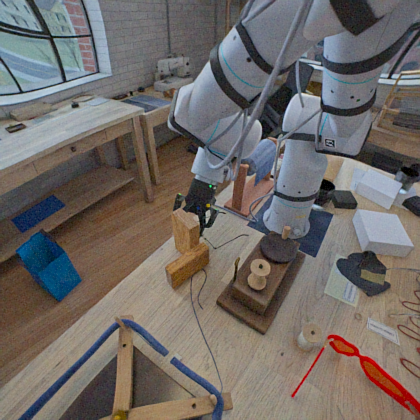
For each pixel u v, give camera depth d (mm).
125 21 2032
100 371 468
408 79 2332
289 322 584
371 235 732
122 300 623
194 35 2796
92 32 2018
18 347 1271
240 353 529
